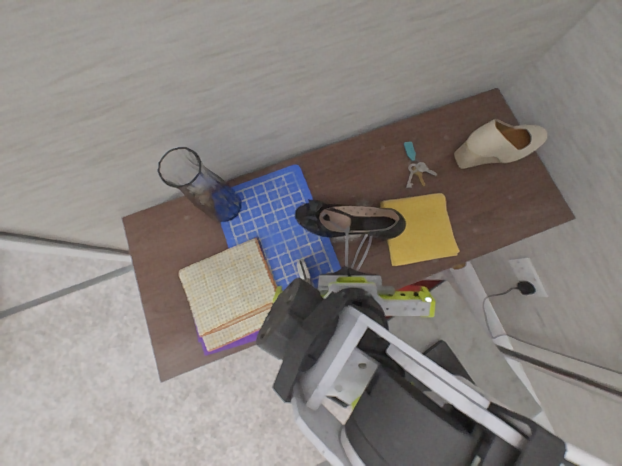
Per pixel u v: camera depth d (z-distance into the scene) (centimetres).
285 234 56.6
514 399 55.2
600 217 62.6
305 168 60.1
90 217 57.0
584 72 55.9
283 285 54.4
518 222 57.5
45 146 35.7
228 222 57.1
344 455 13.0
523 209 58.1
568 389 90.3
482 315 121.0
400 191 59.0
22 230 52.4
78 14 23.7
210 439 119.2
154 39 28.0
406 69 48.3
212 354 52.1
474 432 14.7
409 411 12.2
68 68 27.6
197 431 119.8
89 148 38.8
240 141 50.7
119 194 52.8
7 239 50.7
